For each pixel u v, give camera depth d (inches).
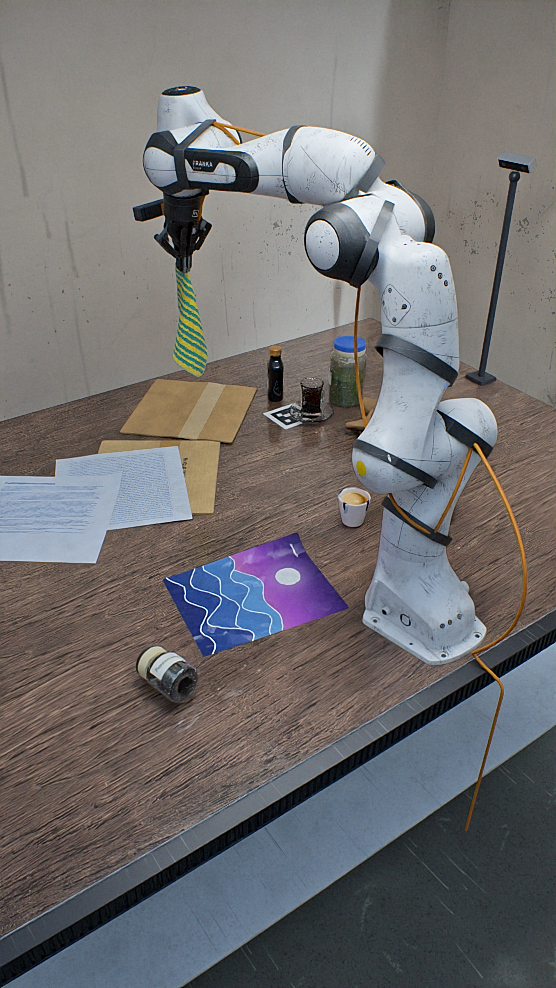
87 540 60.55
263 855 61.36
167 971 54.07
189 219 58.03
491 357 96.46
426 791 66.23
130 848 39.62
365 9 78.79
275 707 47.26
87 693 48.02
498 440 73.58
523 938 65.19
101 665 49.94
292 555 59.15
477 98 85.53
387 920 66.48
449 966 63.33
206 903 58.13
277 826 63.46
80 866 38.78
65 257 73.62
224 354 89.96
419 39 84.24
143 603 54.76
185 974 53.92
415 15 82.48
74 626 52.82
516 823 74.14
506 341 93.61
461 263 95.53
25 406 78.72
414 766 68.31
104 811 41.35
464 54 84.99
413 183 93.72
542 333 88.77
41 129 66.81
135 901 39.02
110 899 37.52
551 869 70.28
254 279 87.28
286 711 47.02
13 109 64.75
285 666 50.01
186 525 62.27
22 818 40.93
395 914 66.92
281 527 62.15
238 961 63.61
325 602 54.95
